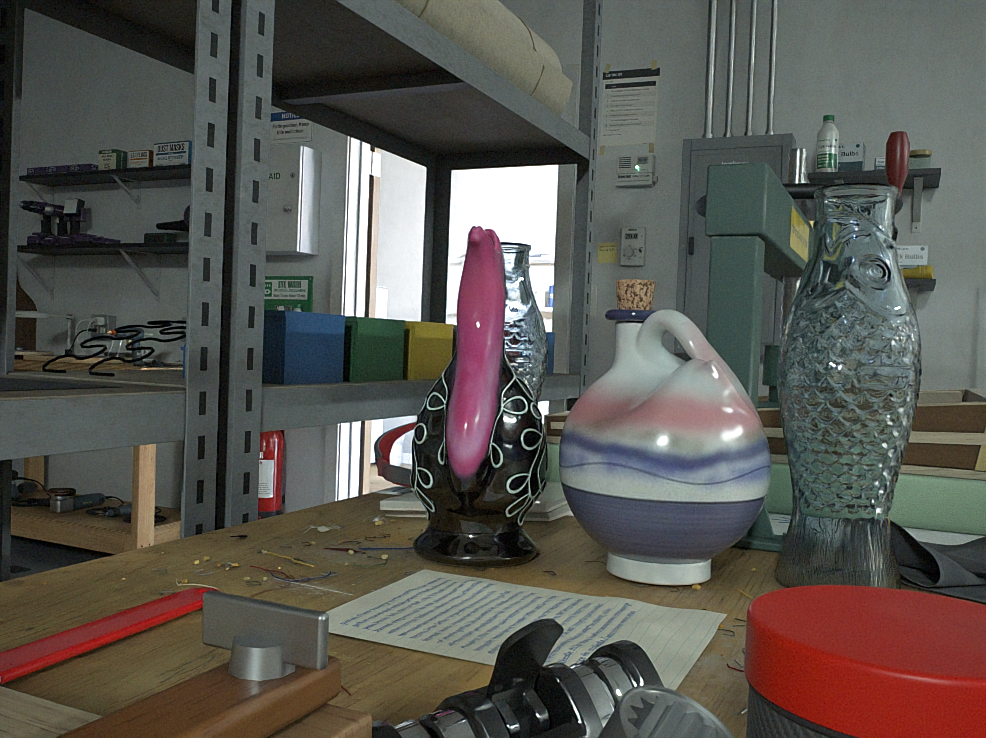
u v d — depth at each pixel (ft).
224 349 2.663
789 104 10.092
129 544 11.928
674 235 10.651
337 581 1.972
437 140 5.557
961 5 9.359
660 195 10.716
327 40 3.764
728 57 10.216
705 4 10.471
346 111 4.931
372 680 1.403
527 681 1.031
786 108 10.106
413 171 24.881
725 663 1.541
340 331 3.292
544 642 1.011
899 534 2.182
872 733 0.623
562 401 11.211
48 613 1.665
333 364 3.262
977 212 9.320
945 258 9.450
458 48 3.840
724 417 1.935
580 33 11.114
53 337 15.023
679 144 10.615
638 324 2.194
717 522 1.931
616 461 1.934
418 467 2.195
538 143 5.533
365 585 1.949
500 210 23.795
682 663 1.520
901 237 9.626
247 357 2.693
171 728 0.655
